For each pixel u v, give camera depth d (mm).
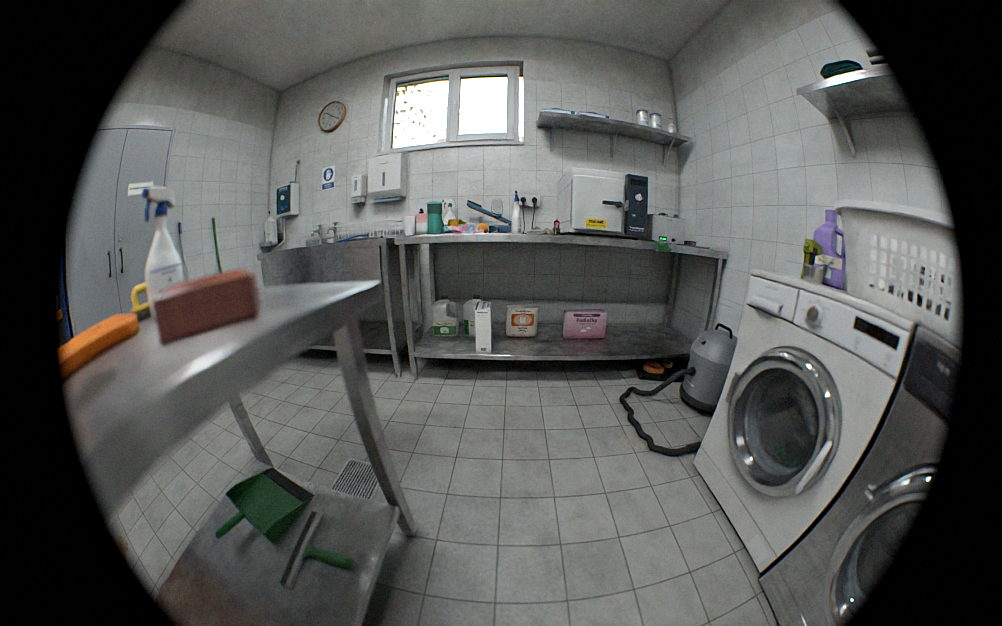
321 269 1442
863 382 222
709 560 470
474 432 1203
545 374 1764
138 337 134
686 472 868
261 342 203
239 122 1146
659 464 943
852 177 354
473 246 2001
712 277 1524
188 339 162
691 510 685
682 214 1827
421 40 1414
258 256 1402
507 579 540
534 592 496
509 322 1821
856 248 264
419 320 2118
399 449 1052
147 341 132
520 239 1357
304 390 1394
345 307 372
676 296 2005
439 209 1360
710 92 1118
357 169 1806
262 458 601
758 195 997
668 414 1271
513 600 473
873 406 177
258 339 199
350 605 284
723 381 1113
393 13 1002
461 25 1286
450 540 662
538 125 1687
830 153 432
